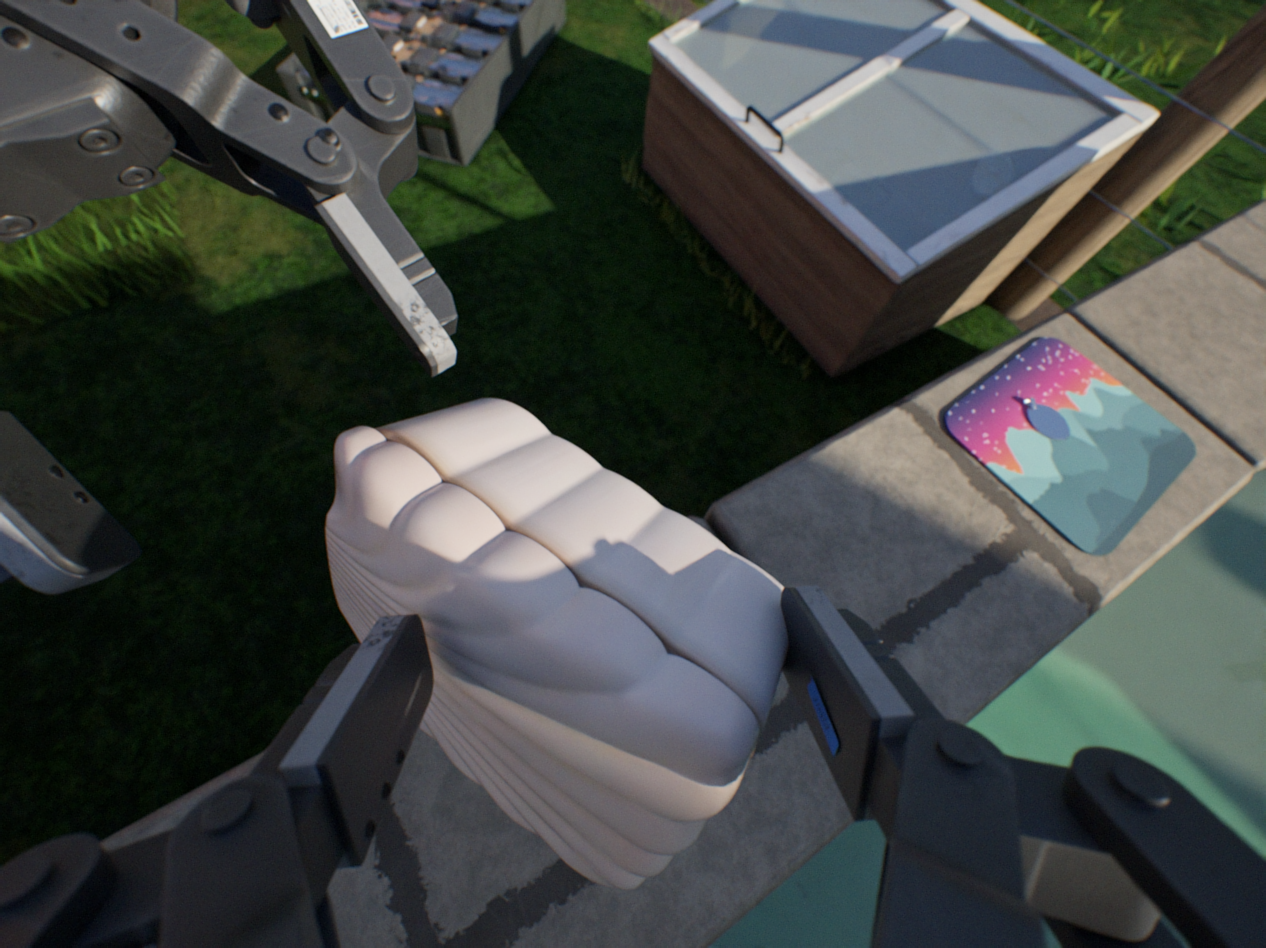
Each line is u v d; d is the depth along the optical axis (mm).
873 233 941
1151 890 53
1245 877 51
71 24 82
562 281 1278
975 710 305
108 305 1142
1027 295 1278
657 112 1332
